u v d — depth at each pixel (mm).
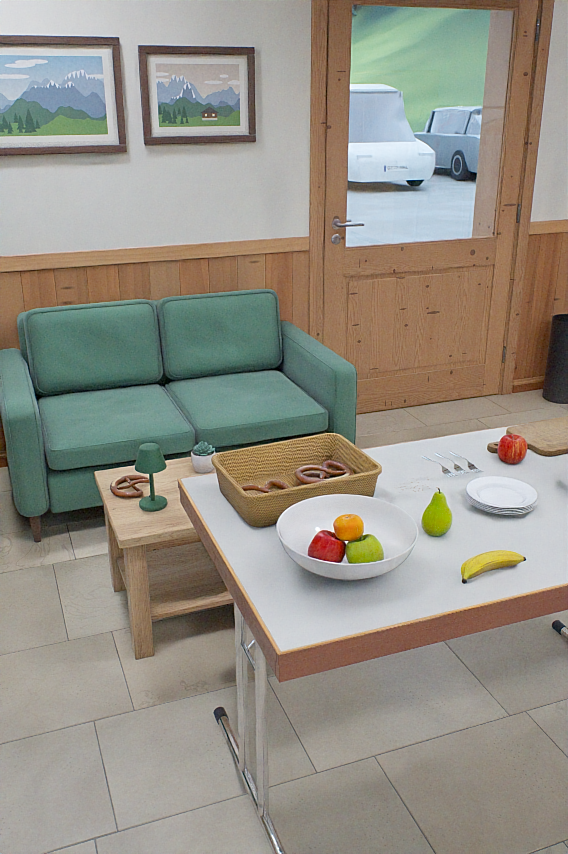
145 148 3603
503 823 1974
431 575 1652
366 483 1909
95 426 3203
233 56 3583
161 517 2483
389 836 1941
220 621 2736
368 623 1503
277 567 1683
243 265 3954
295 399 3486
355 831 1955
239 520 1869
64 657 2564
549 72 4163
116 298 3794
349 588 1610
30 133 3407
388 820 1984
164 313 3645
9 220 3511
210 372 3760
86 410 3371
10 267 3573
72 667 2519
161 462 2478
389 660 2544
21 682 2456
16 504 3104
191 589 2667
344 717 2312
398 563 1564
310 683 2446
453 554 1727
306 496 1849
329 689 2421
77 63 3376
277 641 1455
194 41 3517
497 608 1576
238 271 3956
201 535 1906
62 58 3350
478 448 2243
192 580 2717
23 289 3633
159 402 3469
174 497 2606
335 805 2026
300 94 3758
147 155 3616
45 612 2788
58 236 3605
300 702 2370
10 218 3510
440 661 2539
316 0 3619
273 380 3707
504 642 2625
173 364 3681
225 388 3619
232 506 1929
